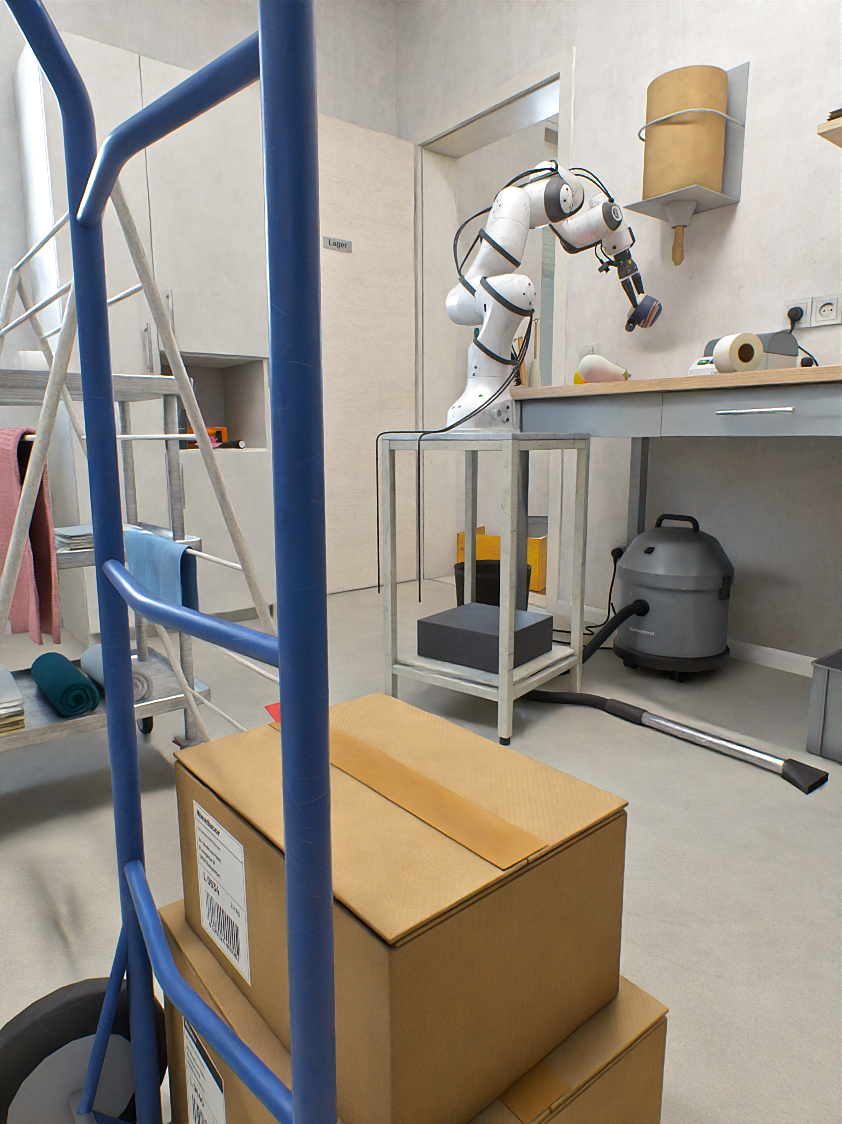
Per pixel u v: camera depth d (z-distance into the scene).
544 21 2.741
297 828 0.366
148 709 1.430
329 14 3.210
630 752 1.695
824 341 2.088
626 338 2.611
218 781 0.624
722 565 2.112
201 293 2.593
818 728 1.661
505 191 1.803
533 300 1.745
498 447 1.627
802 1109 0.797
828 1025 0.910
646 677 2.218
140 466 2.541
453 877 0.487
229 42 2.957
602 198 2.191
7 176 2.544
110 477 0.613
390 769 0.642
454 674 1.815
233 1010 0.601
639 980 0.987
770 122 2.138
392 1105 0.449
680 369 2.456
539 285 4.250
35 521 0.840
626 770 1.604
